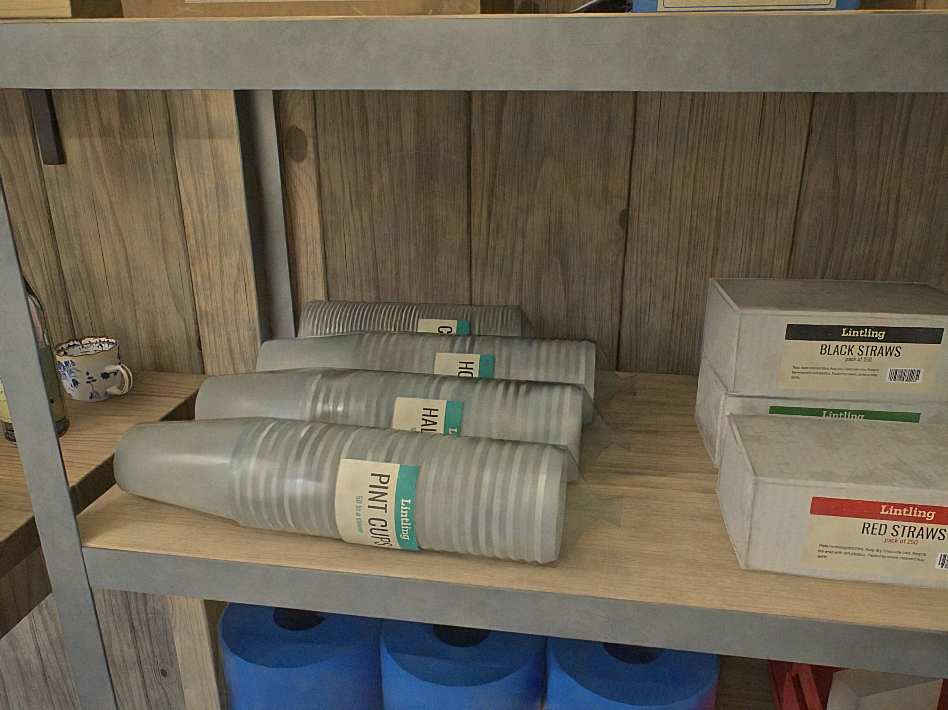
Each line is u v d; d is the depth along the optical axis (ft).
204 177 3.137
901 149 2.700
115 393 3.090
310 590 1.873
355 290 3.210
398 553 1.906
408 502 1.764
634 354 3.120
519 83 1.383
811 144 2.740
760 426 2.011
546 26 1.342
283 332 3.266
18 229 3.355
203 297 3.332
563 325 3.123
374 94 2.914
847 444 1.905
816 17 1.274
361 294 3.212
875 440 1.927
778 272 2.915
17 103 3.149
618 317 3.076
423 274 3.139
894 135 2.687
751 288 2.330
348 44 1.405
